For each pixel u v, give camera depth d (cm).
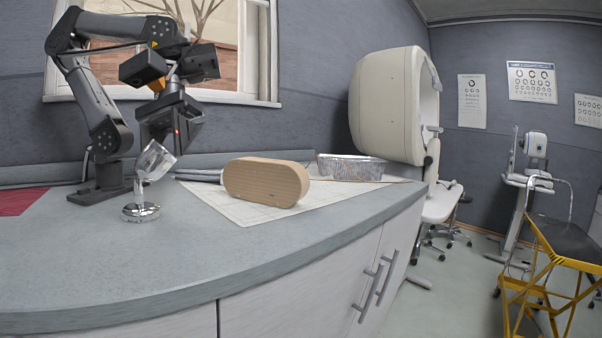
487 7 104.9
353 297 38.0
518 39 89.7
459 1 122.8
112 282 17.0
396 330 80.6
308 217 33.4
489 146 148.2
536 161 78.2
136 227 28.7
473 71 151.2
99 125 38.8
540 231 39.9
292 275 25.4
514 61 102.2
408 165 72.6
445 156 199.0
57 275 16.3
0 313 9.9
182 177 55.5
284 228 29.7
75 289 15.1
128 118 60.1
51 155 50.8
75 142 53.8
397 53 64.7
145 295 16.1
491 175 147.5
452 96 181.6
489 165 149.5
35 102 46.2
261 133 83.2
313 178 60.4
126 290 16.3
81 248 21.8
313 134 97.3
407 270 129.8
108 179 41.2
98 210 33.7
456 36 157.8
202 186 51.1
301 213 35.1
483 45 131.2
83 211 32.7
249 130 80.5
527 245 99.6
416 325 79.2
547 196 83.6
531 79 88.9
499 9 95.1
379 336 76.6
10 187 42.1
